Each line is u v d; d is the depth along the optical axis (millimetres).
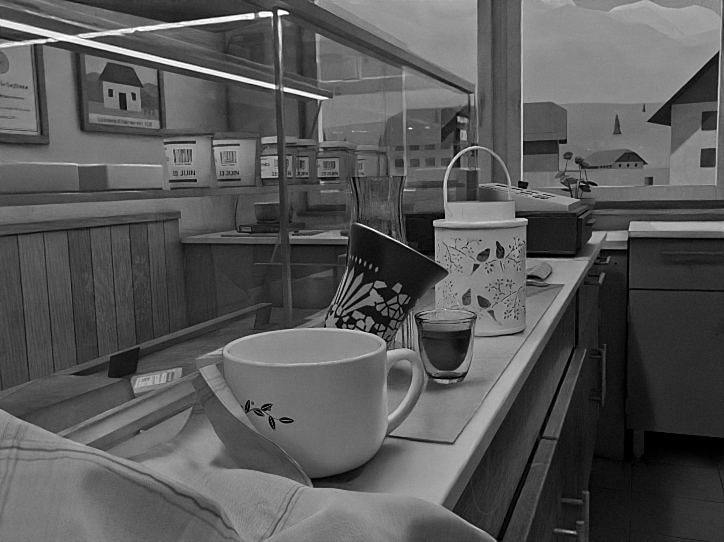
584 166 2999
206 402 499
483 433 580
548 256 1833
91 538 315
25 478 329
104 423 587
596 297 2501
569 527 1355
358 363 480
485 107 3311
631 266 2641
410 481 488
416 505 403
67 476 331
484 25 3268
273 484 426
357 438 485
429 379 727
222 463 519
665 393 2653
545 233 1807
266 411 474
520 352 839
